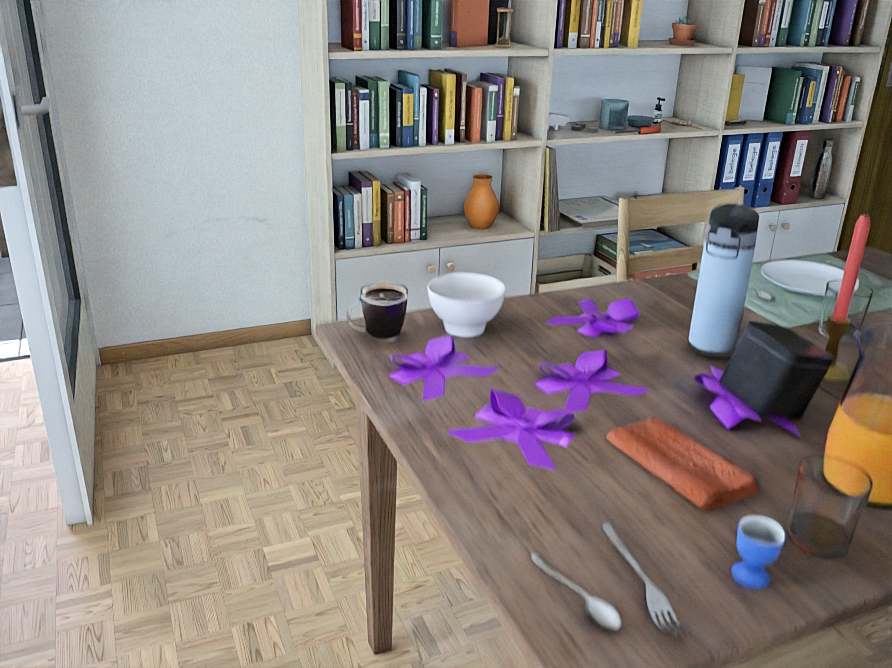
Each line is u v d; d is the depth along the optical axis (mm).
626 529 959
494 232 2996
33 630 1756
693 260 2124
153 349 2941
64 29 2438
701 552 925
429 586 1922
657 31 3225
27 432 2474
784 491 1038
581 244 3498
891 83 3680
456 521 964
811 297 1650
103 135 2600
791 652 1168
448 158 3088
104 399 2671
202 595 1871
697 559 914
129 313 2865
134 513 2136
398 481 2304
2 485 2227
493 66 3010
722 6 3056
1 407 2604
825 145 3496
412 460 1078
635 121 3145
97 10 2452
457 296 1499
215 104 2698
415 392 1247
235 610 1832
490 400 1195
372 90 2601
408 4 2525
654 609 836
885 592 872
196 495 2215
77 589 1874
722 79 3113
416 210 2827
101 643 1730
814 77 3280
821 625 839
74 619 1789
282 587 1904
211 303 2971
